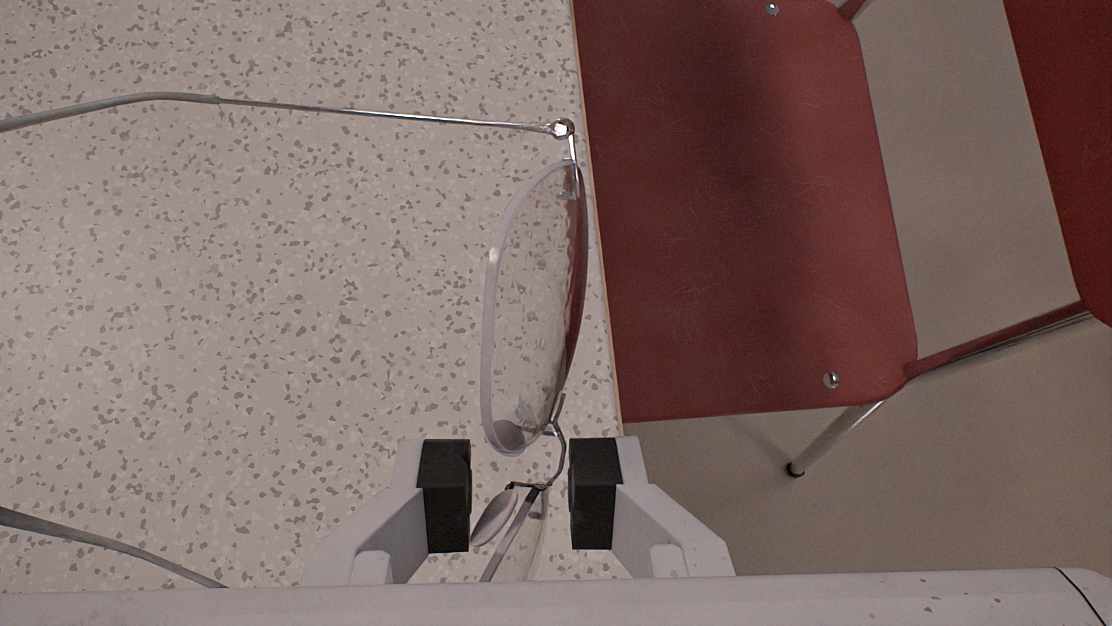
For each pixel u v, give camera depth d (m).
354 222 0.318
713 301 0.617
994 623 0.112
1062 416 1.098
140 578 0.276
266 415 0.294
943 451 1.072
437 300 0.312
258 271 0.310
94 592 0.114
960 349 0.558
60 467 0.284
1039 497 1.064
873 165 0.661
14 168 0.315
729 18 0.692
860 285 0.629
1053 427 1.093
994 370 1.110
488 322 0.120
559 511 0.292
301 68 0.336
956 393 1.097
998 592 0.117
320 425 0.295
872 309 0.624
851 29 0.698
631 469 0.153
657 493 0.146
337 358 0.302
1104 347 1.132
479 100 0.338
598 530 0.155
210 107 0.328
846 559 1.022
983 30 1.274
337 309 0.308
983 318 1.132
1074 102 0.463
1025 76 0.499
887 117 1.215
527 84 0.342
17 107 0.322
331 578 0.125
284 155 0.325
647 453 1.043
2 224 0.308
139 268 0.307
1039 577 0.120
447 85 0.339
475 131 0.334
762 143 0.659
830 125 0.669
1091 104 0.452
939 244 1.160
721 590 0.116
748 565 1.012
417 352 0.305
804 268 0.630
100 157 0.319
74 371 0.294
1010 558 1.038
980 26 1.276
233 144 0.324
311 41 0.340
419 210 0.322
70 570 0.275
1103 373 1.121
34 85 0.325
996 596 0.116
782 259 0.631
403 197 0.323
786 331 0.614
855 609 0.113
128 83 0.329
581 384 0.306
